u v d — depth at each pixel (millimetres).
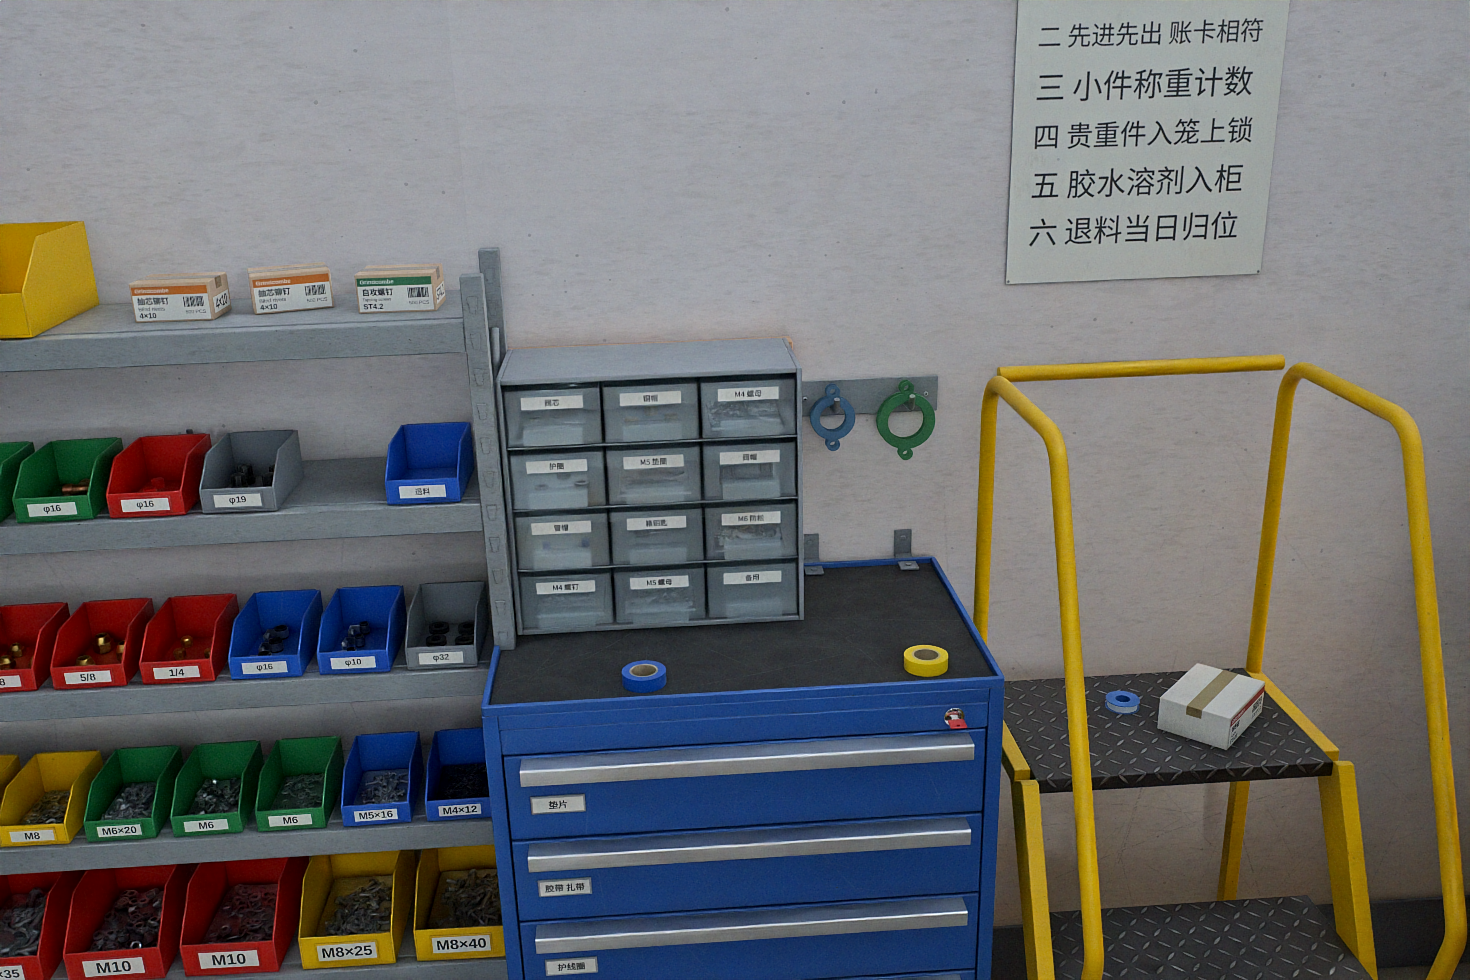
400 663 1993
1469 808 2515
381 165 1993
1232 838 2334
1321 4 2004
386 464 1886
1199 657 2368
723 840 1844
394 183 2003
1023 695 2176
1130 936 1977
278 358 1794
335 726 2301
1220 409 2212
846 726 1820
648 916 1903
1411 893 2573
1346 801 1939
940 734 1833
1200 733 2015
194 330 1793
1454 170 2103
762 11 1956
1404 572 2337
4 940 2181
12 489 1899
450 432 2006
